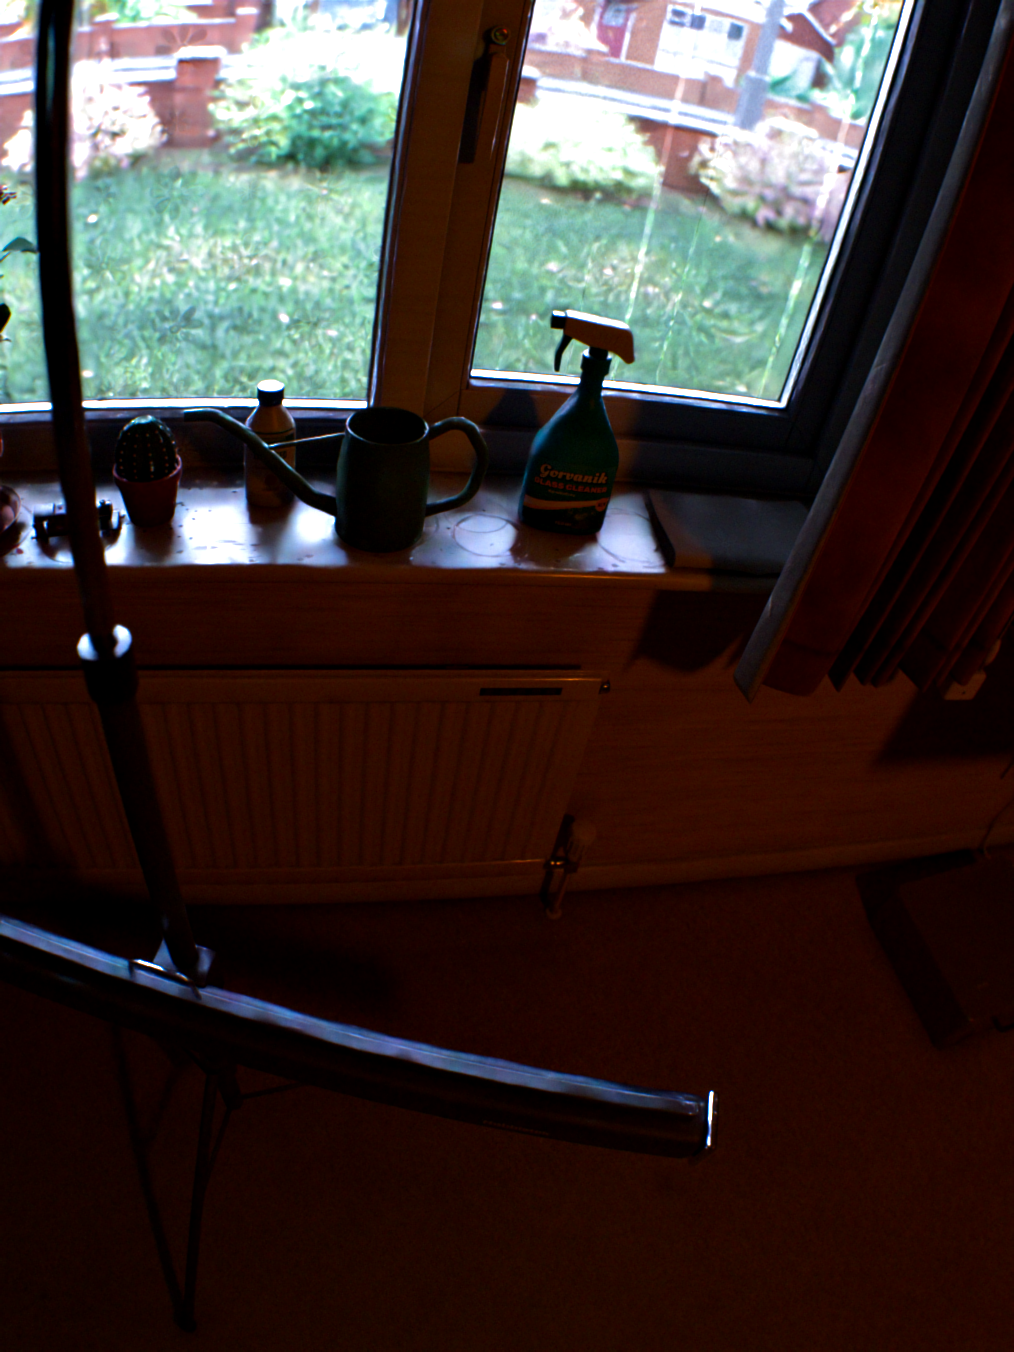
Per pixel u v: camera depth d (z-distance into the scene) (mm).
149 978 750
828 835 1709
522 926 1572
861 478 866
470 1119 767
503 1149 1261
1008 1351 1039
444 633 1148
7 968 746
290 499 1011
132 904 1439
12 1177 1044
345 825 1300
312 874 1371
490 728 1203
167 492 917
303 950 1456
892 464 844
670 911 1647
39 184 311
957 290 715
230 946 1431
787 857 1707
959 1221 1232
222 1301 999
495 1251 1137
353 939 1491
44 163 305
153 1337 930
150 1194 1092
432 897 1569
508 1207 1192
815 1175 1287
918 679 1106
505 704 1178
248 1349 953
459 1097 751
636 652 1237
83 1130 1135
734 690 1334
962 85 821
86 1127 1140
